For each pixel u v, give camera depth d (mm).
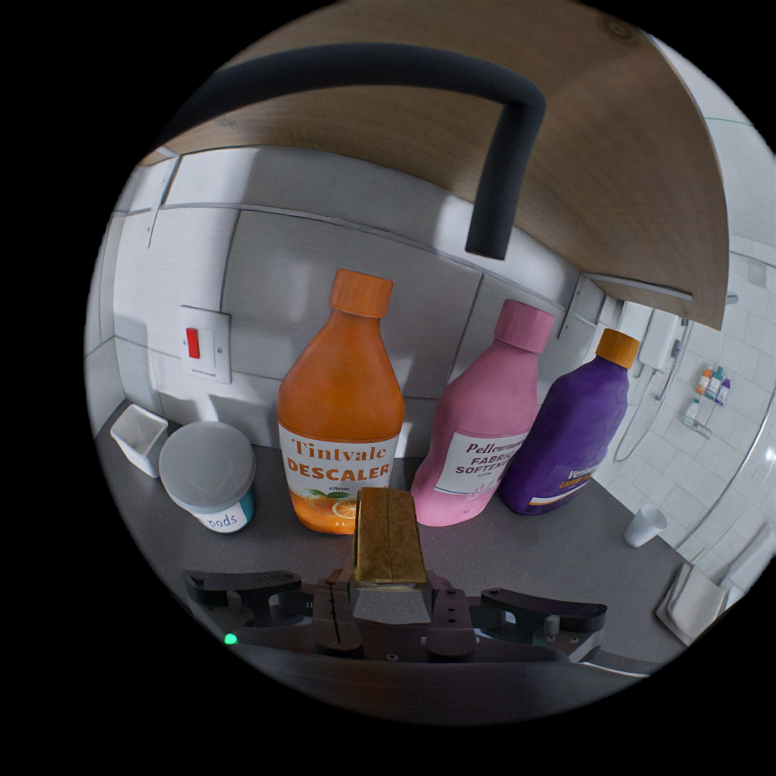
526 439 284
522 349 181
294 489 133
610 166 87
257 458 196
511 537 224
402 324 253
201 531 64
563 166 111
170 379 125
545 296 342
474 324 293
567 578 161
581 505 301
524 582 158
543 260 316
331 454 129
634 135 52
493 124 91
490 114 82
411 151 142
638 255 181
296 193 157
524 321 175
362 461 143
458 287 265
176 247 90
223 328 153
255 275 162
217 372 161
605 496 330
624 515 277
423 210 224
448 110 84
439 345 282
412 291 244
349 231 192
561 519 266
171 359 123
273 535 123
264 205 145
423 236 236
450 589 64
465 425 176
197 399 156
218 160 81
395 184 199
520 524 248
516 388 186
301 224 167
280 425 118
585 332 405
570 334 385
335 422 124
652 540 205
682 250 119
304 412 116
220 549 67
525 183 154
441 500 199
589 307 402
